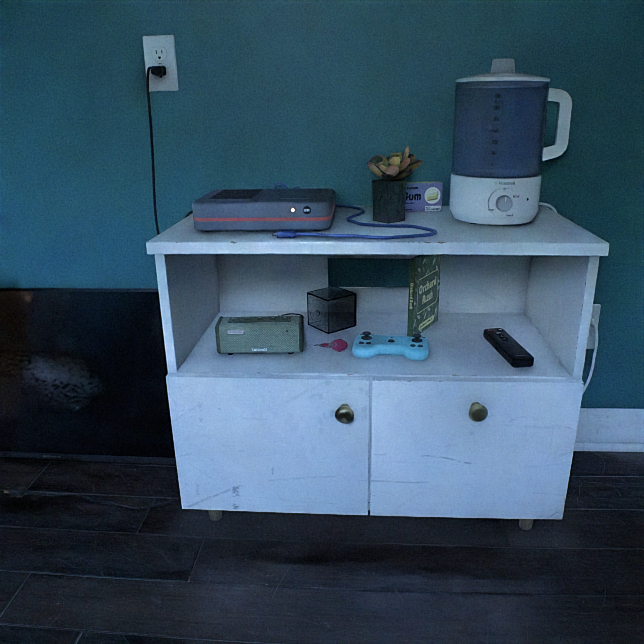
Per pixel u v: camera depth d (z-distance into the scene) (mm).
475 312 1402
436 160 1312
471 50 1230
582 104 1250
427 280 1258
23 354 1475
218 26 1247
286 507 1181
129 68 1289
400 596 1068
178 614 1034
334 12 1223
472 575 1113
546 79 1022
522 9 1196
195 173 1359
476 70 1243
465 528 1240
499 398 1068
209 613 1037
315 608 1045
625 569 1113
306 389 1088
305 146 1322
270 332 1162
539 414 1073
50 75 1304
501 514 1153
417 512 1164
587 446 1504
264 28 1243
